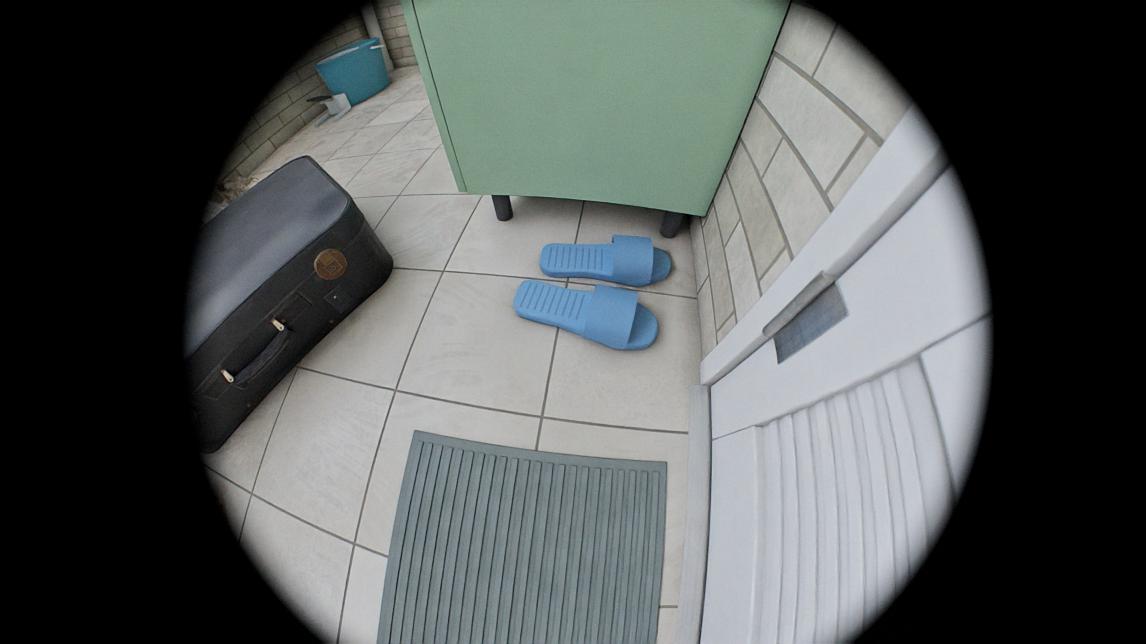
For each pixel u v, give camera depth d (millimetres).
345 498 347
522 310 482
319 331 452
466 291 523
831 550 157
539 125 393
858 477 156
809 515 191
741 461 309
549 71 318
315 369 439
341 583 289
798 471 224
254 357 357
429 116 907
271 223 386
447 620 282
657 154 416
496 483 375
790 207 250
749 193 340
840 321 189
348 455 378
